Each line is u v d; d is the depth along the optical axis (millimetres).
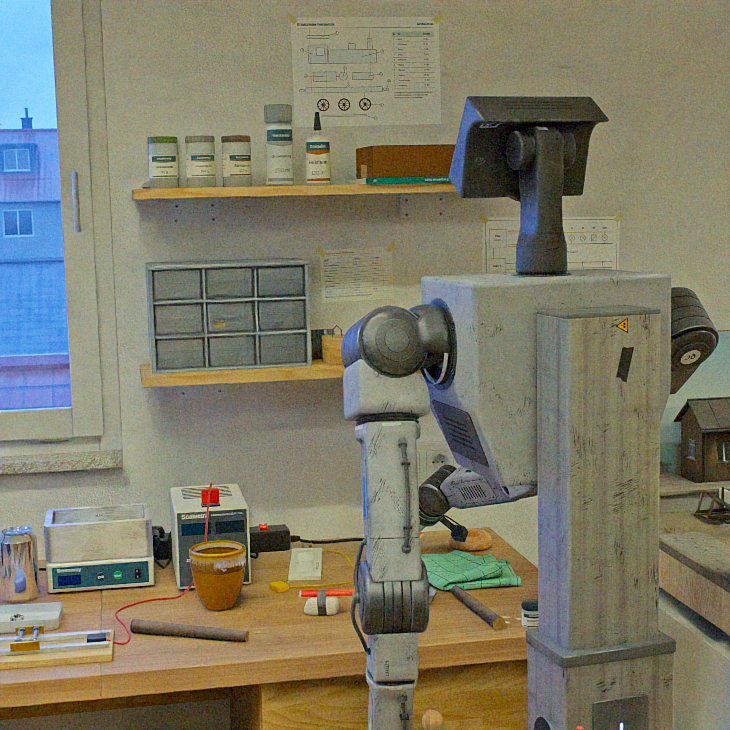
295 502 2654
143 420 2574
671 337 1836
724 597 2164
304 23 2535
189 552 2208
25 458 2548
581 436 1610
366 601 1664
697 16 2690
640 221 2722
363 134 2587
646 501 1651
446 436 1836
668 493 2606
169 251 2542
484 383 1674
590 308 1662
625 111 2686
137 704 2582
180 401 2583
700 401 2711
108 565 2335
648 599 1669
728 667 2161
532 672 1713
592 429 1613
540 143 1736
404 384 1708
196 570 2192
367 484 1690
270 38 2528
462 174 1792
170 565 2503
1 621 2119
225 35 2511
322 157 2444
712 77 2713
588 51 2655
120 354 2549
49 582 2320
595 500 1627
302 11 2534
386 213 2616
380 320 1705
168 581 2397
